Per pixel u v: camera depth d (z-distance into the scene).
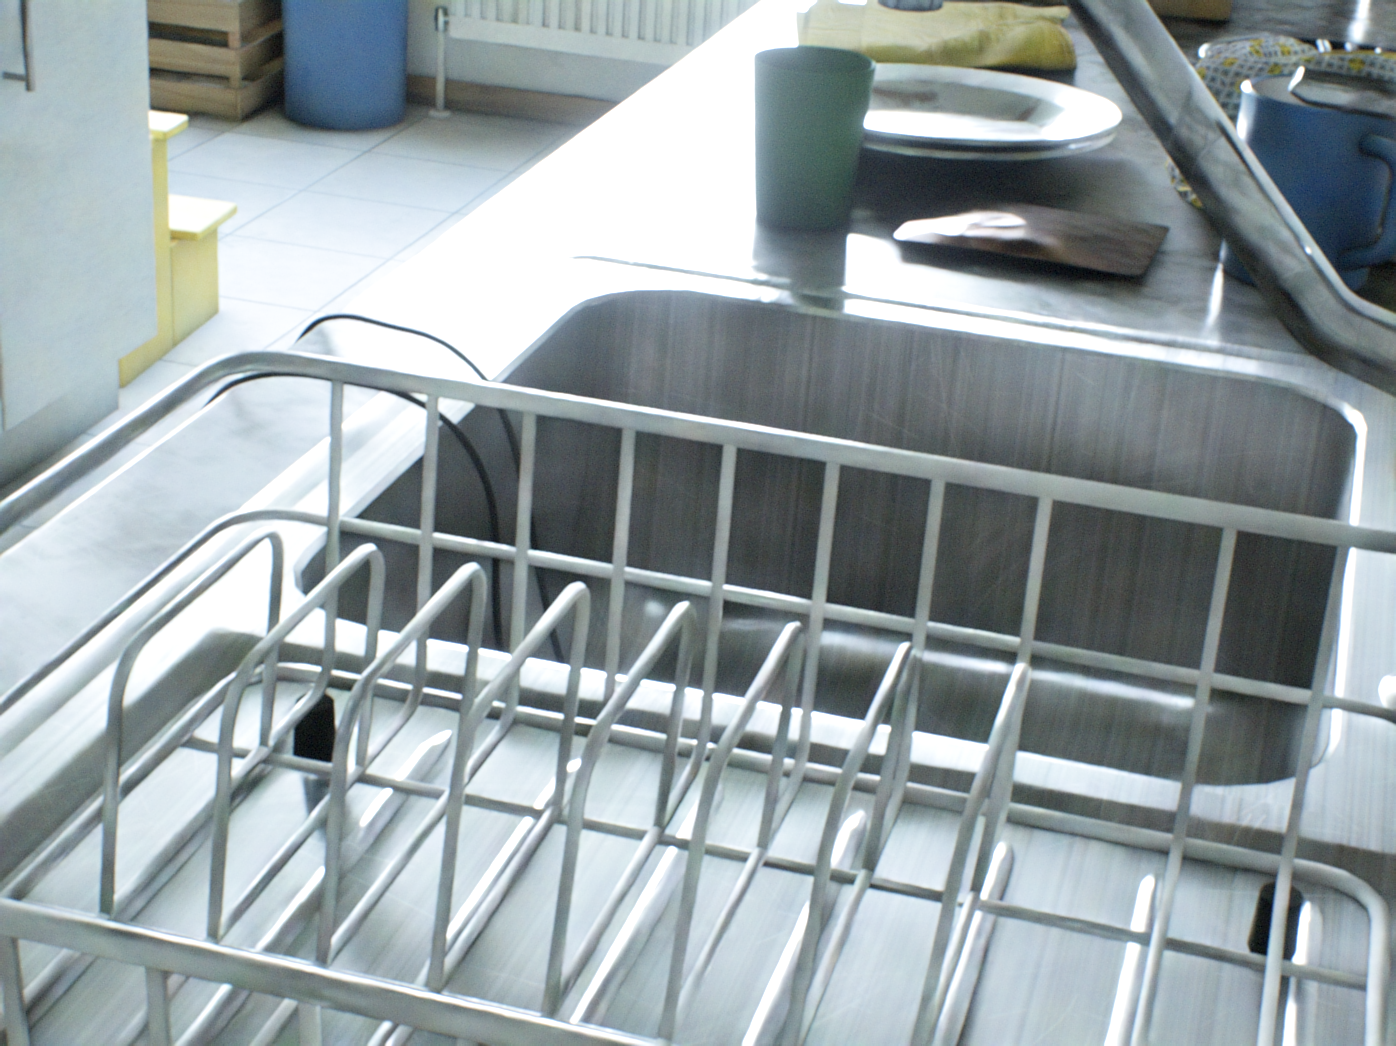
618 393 1.170
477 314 1.105
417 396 1.008
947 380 1.138
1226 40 1.686
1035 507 1.148
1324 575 1.072
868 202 1.326
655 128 1.442
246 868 0.683
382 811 0.710
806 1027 0.588
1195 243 1.292
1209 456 1.116
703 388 1.174
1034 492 0.654
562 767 0.669
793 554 1.190
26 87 2.823
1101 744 1.146
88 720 0.742
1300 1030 0.638
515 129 4.899
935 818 0.732
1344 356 0.892
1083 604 1.158
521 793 0.730
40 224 2.967
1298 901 0.661
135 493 0.906
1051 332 1.136
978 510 1.157
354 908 0.668
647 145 1.406
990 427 1.141
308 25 4.737
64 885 0.669
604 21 4.758
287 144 4.689
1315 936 0.681
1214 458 1.116
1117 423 1.123
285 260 4.036
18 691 0.611
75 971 0.630
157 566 0.849
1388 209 1.171
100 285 3.139
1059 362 1.120
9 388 2.961
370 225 4.244
